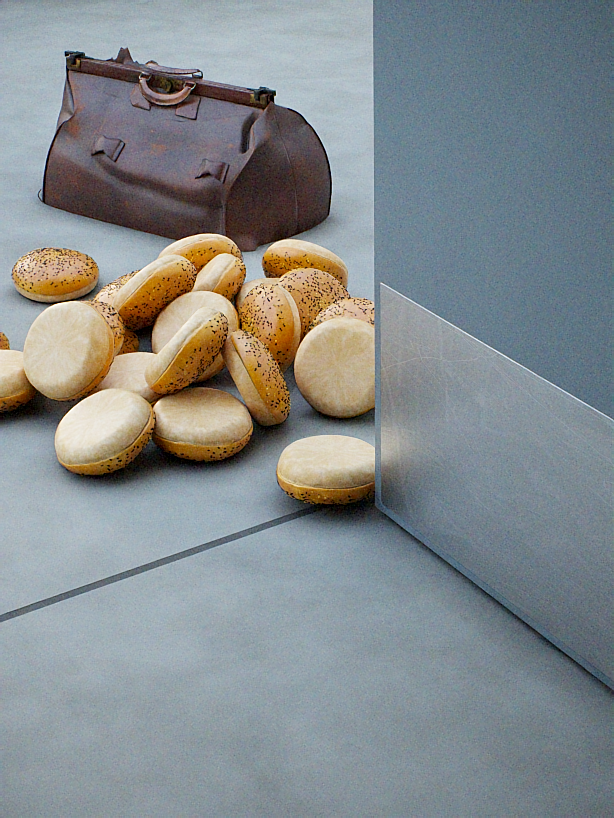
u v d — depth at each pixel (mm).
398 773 1591
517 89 1596
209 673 1734
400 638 1782
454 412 1809
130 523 1996
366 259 2688
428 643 1773
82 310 2186
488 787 1571
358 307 2264
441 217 1750
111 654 1766
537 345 1659
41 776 1597
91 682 1724
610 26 1467
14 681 1728
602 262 1547
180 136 2756
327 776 1589
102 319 2189
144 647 1776
